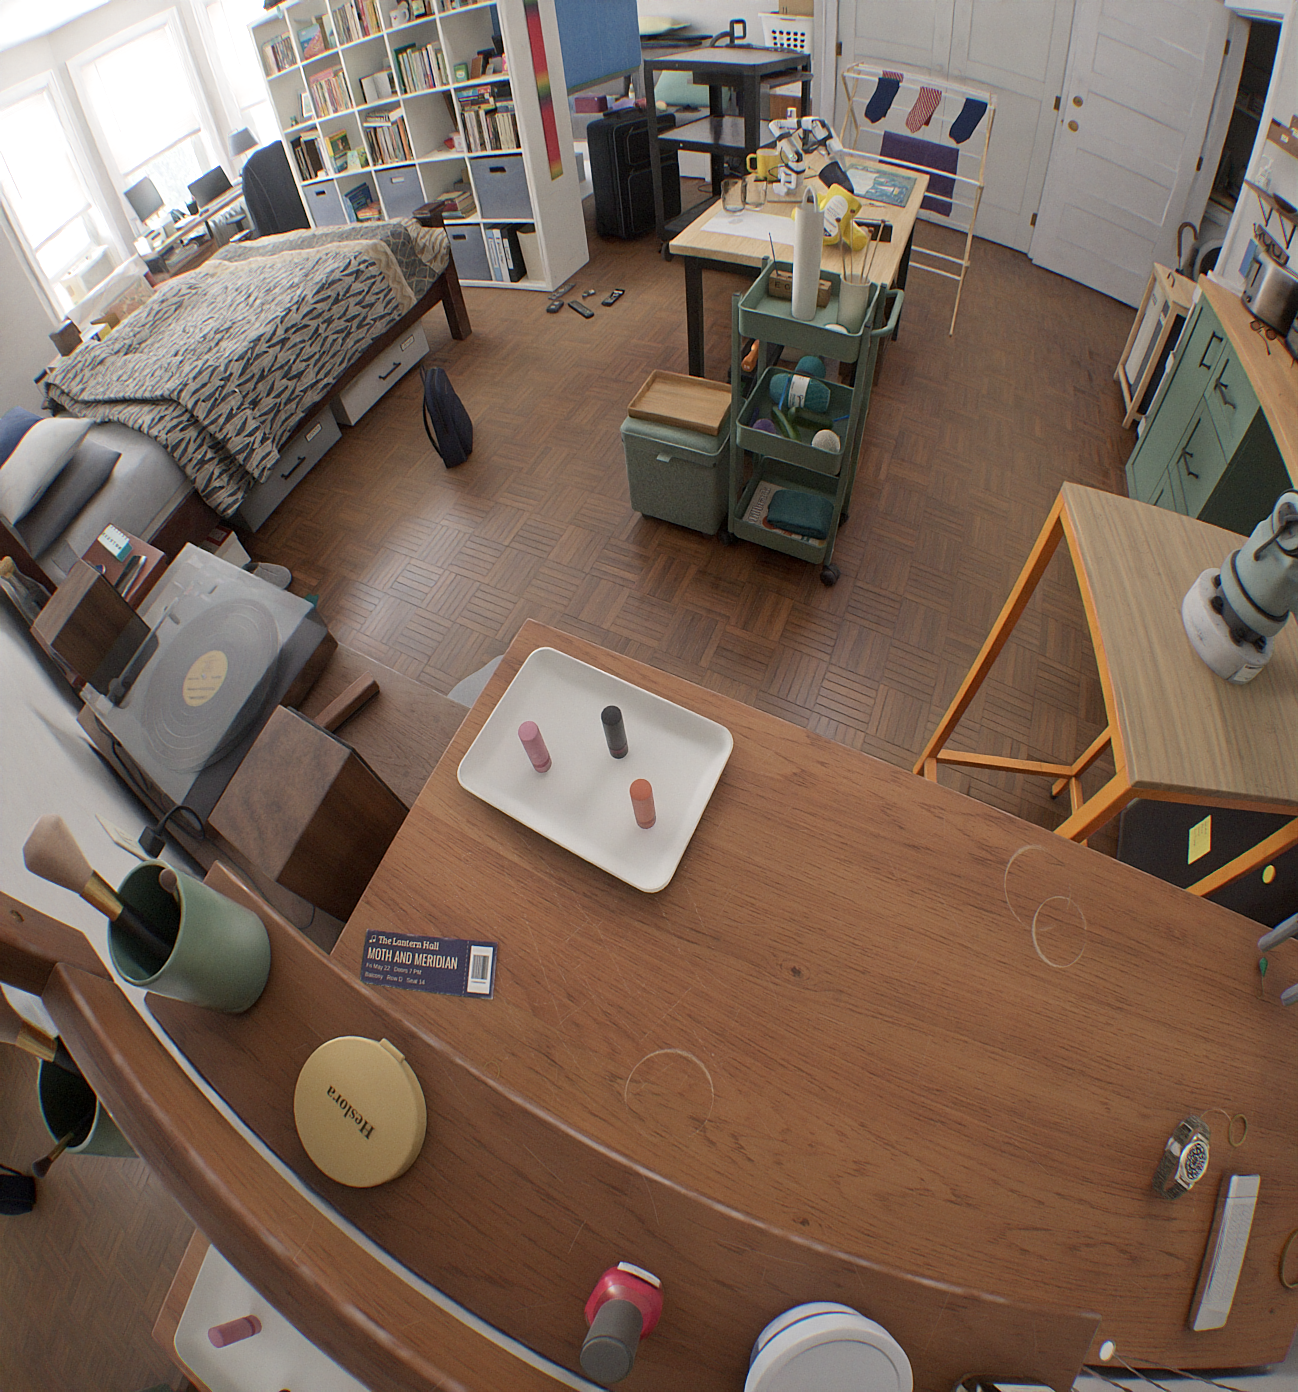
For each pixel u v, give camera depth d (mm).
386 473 2266
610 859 579
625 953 542
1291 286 909
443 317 2891
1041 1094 431
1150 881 505
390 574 1991
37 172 1924
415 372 2630
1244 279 1474
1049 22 1805
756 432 1495
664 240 2840
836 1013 498
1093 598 658
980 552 1828
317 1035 276
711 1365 189
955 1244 380
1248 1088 372
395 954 554
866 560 1842
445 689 1747
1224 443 1110
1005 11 1897
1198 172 1860
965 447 2079
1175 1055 415
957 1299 189
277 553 2124
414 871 595
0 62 1193
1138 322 2035
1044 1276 344
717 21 3271
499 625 1838
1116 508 714
